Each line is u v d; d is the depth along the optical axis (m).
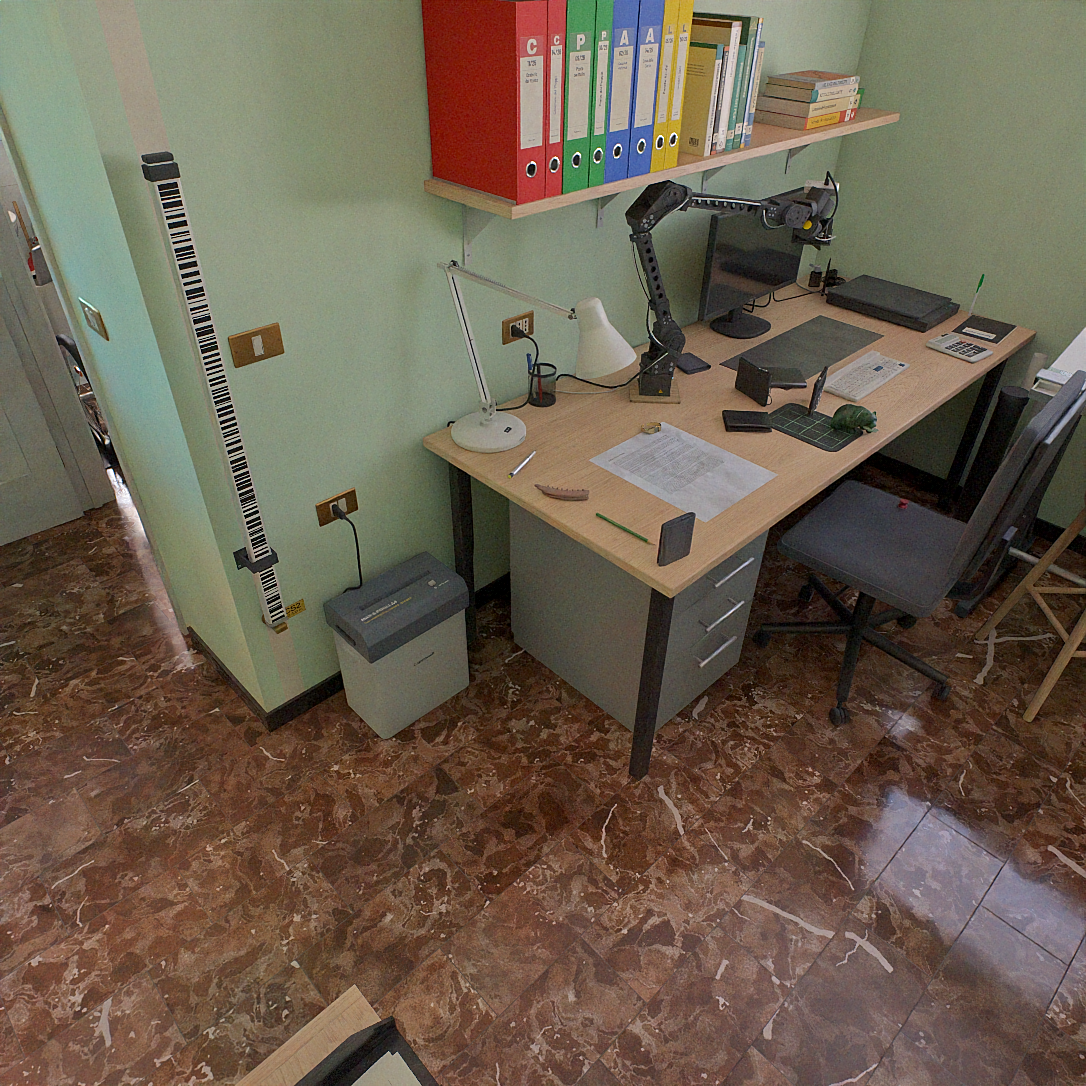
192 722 2.298
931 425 3.194
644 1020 1.684
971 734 2.299
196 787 2.125
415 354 2.035
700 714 2.345
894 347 2.636
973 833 2.045
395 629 2.060
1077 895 1.917
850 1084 1.596
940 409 3.140
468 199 1.737
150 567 2.848
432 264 1.946
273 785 2.133
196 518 1.913
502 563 2.698
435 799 2.105
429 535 2.380
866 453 2.106
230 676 2.346
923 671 2.368
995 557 2.044
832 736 2.287
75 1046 1.632
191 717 2.312
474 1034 1.659
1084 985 1.752
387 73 1.652
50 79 1.387
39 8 1.288
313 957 1.779
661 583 1.670
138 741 2.242
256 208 1.589
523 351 2.305
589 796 2.118
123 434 2.091
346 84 1.603
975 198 2.745
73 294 1.869
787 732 2.296
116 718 2.306
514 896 1.897
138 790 2.115
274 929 1.827
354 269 1.803
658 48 1.743
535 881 1.927
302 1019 1.678
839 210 3.100
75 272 1.779
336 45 1.555
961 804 2.113
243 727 2.286
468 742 2.254
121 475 3.320
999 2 2.473
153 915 1.849
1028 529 2.910
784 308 2.897
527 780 2.156
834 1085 1.594
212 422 1.687
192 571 2.178
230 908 1.865
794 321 2.802
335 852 1.981
